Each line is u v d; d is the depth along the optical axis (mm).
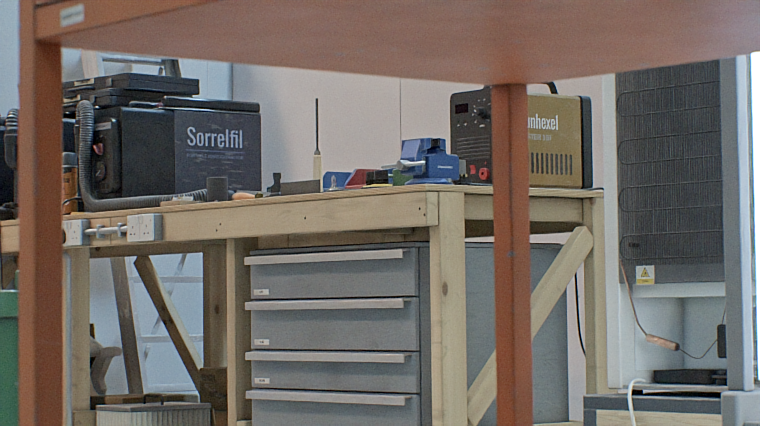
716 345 4220
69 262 6861
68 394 6834
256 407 6048
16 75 8507
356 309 5692
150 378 8869
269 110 9008
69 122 7187
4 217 7324
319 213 5751
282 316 5960
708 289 4034
